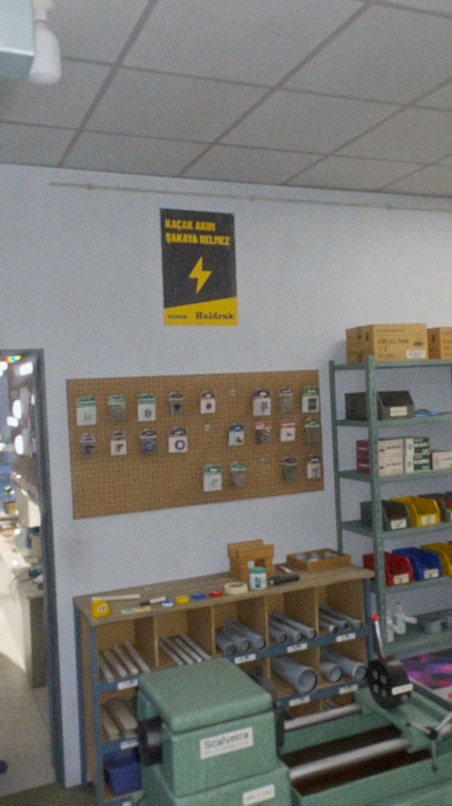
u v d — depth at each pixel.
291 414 3.888
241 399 3.769
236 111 2.838
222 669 2.009
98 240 3.491
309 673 3.554
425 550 3.959
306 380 3.925
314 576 3.576
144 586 3.547
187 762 1.737
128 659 3.275
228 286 3.763
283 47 2.333
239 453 3.764
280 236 3.888
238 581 3.551
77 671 3.413
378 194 4.140
